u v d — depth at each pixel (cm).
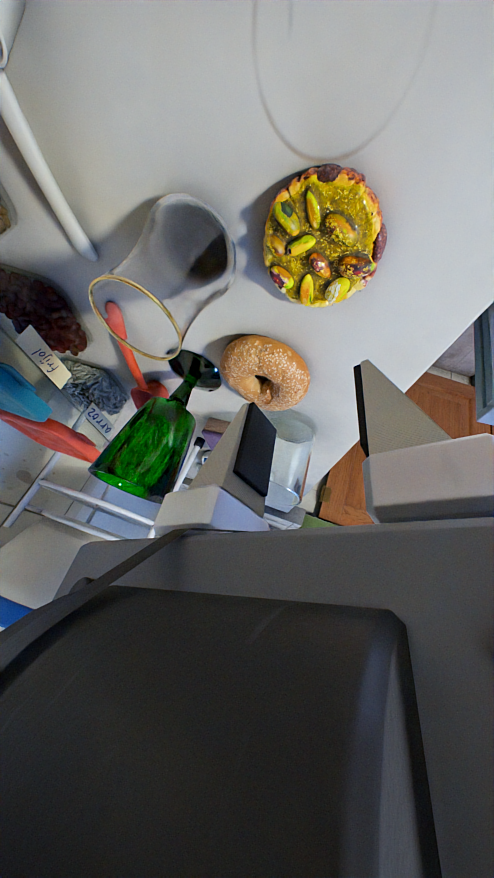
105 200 18.0
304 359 24.4
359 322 19.6
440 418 100.9
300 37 10.4
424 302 17.1
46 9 11.8
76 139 15.6
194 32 11.1
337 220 13.6
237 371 24.5
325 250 15.3
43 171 15.7
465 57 9.7
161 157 15.0
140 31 11.5
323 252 15.4
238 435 7.7
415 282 16.3
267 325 22.5
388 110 11.2
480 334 50.9
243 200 15.5
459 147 11.4
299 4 9.8
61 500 61.7
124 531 100.7
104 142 15.3
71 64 13.0
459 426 100.1
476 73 9.9
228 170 14.6
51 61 13.2
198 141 14.0
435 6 9.1
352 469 89.7
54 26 12.2
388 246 15.2
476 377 47.7
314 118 12.0
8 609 32.6
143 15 11.1
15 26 11.3
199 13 10.7
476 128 10.9
